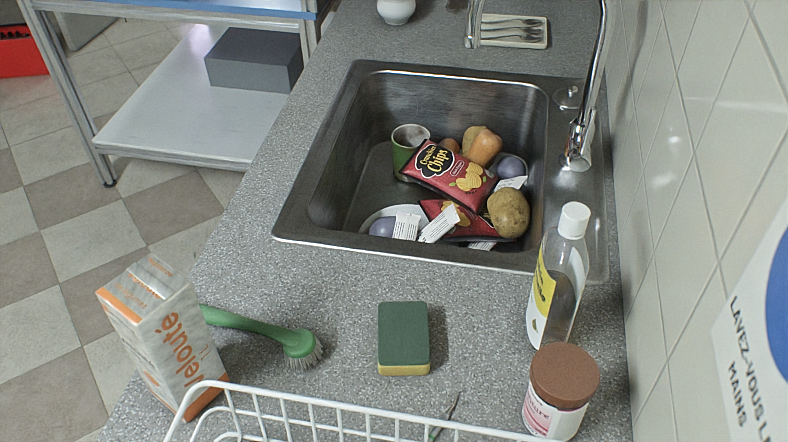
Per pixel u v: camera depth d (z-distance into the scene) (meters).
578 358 0.677
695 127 0.638
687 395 0.562
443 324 0.841
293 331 0.793
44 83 2.973
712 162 0.575
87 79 2.991
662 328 0.664
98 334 1.940
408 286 0.888
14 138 2.667
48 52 2.014
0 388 1.810
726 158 0.541
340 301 0.871
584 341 0.818
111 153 2.286
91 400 1.778
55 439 1.696
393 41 1.382
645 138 0.852
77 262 2.155
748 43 0.523
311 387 0.777
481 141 1.218
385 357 0.768
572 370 0.667
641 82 0.922
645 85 0.893
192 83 2.515
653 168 0.788
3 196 2.404
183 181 2.448
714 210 0.554
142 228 2.267
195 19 1.812
